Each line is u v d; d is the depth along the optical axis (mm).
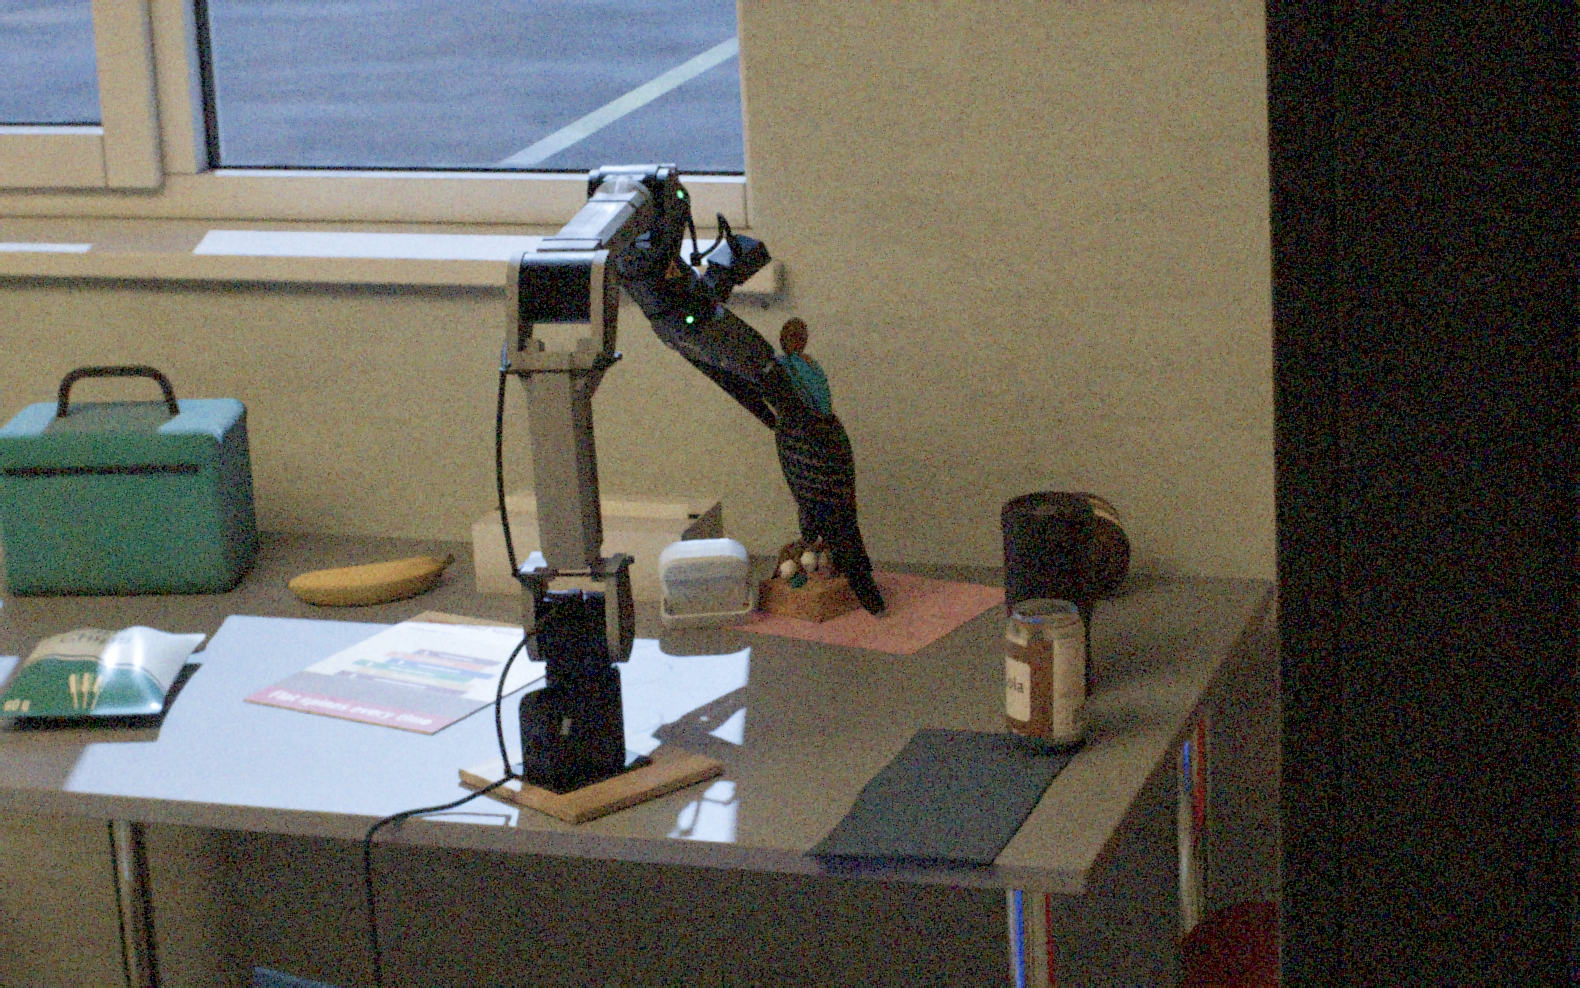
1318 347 747
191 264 4007
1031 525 3337
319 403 4039
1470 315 732
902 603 3685
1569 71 713
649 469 3942
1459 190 726
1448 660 753
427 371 3989
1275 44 733
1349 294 738
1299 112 735
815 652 3561
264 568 3901
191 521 3794
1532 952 764
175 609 3784
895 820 3134
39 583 3831
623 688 3490
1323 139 735
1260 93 3634
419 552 3928
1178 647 3522
